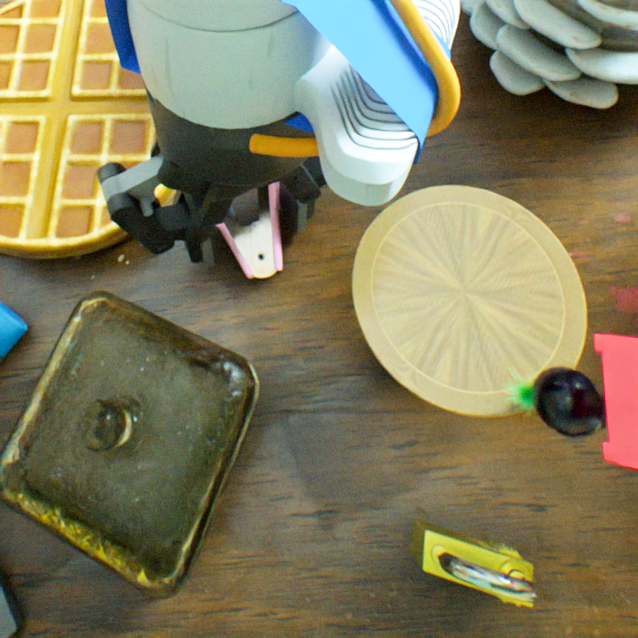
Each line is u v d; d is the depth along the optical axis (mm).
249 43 220
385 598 335
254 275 397
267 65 229
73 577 357
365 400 372
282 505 357
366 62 220
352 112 235
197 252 387
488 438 357
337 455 363
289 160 280
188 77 235
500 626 326
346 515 351
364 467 359
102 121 425
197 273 415
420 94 233
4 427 393
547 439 353
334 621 334
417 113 230
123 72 439
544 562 333
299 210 383
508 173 414
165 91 252
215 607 343
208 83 234
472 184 414
